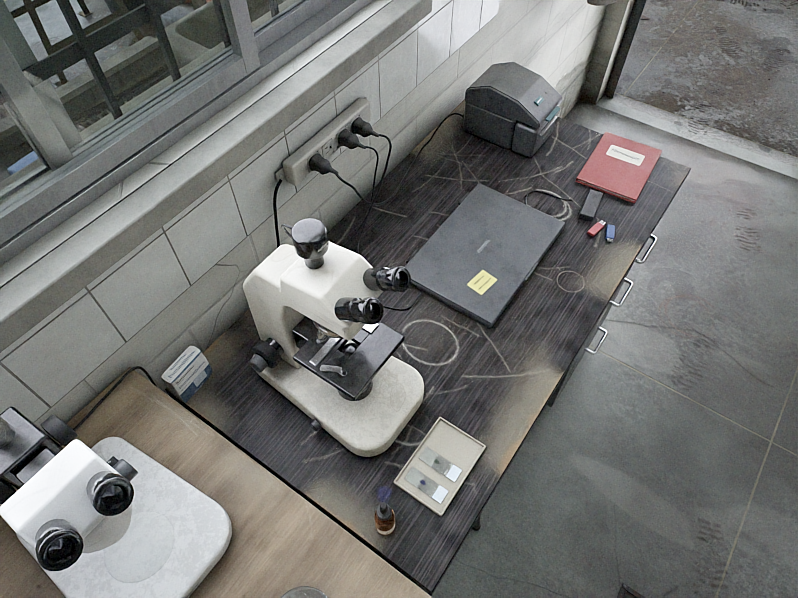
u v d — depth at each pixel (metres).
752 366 2.019
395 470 1.052
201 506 0.889
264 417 1.113
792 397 1.952
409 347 1.200
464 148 1.553
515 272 1.280
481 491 1.030
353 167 1.405
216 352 1.196
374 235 1.378
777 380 1.988
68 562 0.586
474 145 1.560
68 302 0.892
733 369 2.013
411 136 1.579
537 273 1.309
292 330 1.009
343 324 0.814
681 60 3.054
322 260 0.834
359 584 0.854
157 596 0.819
